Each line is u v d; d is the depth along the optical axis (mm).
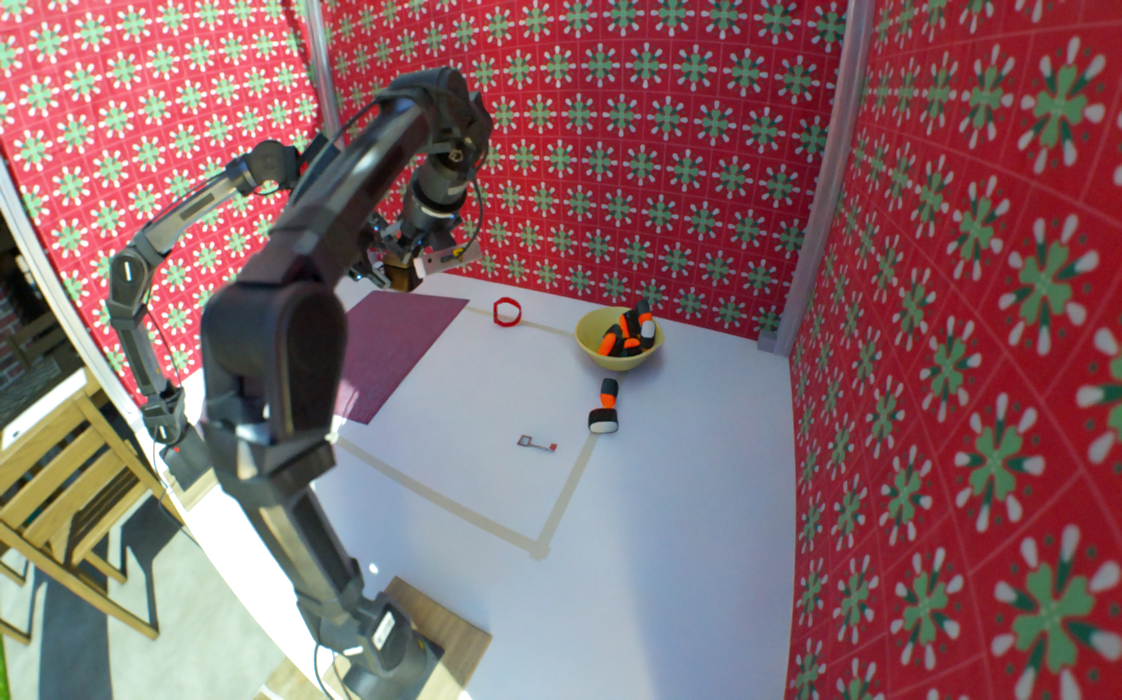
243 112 790
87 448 672
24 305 1395
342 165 248
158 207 657
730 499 550
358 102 987
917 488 237
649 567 477
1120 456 72
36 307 1657
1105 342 89
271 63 810
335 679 344
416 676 346
